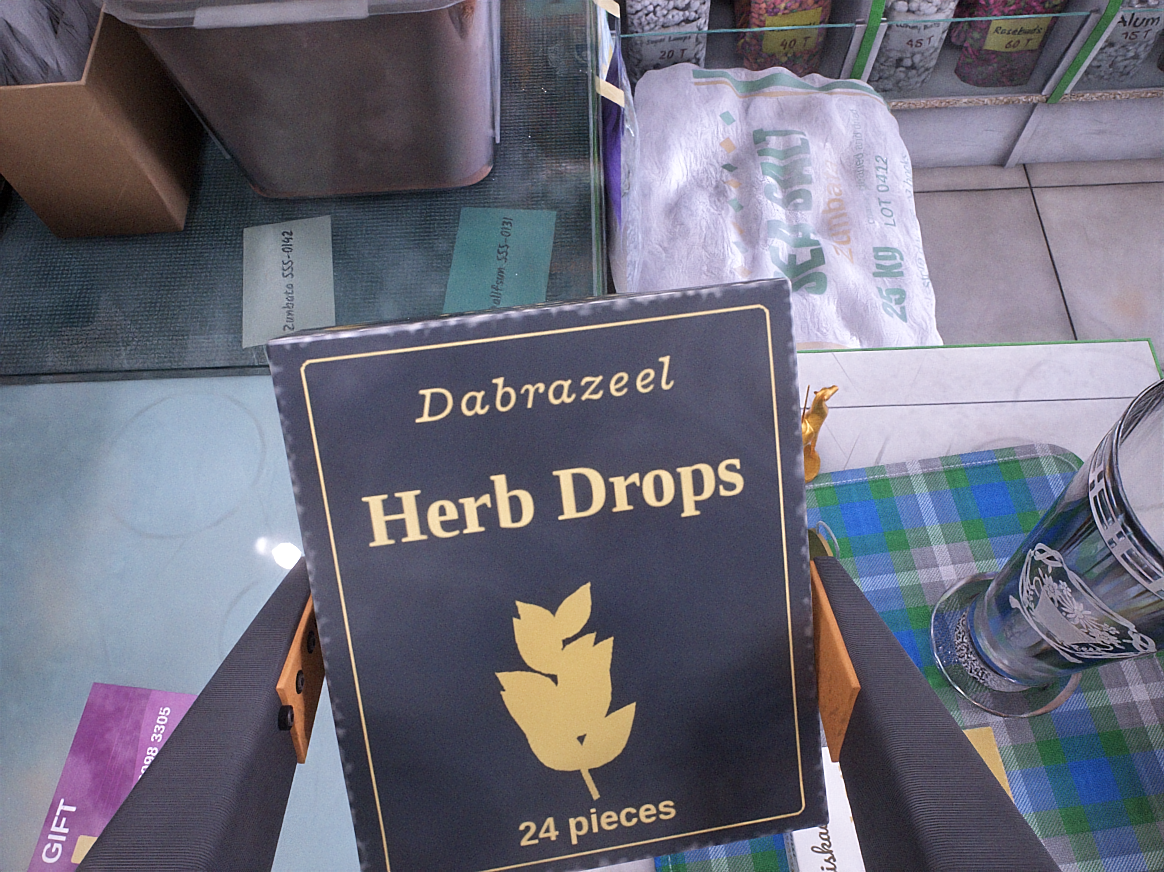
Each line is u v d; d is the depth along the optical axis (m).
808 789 0.152
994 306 1.593
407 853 0.145
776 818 0.152
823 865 0.365
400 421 0.132
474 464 0.135
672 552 0.141
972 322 1.581
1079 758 0.404
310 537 0.134
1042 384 0.491
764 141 1.226
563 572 0.139
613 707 0.145
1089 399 0.487
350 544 0.135
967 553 0.447
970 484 0.463
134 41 0.514
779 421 0.140
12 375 0.526
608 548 0.139
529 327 0.133
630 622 0.142
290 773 0.138
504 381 0.133
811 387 0.496
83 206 0.541
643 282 1.146
